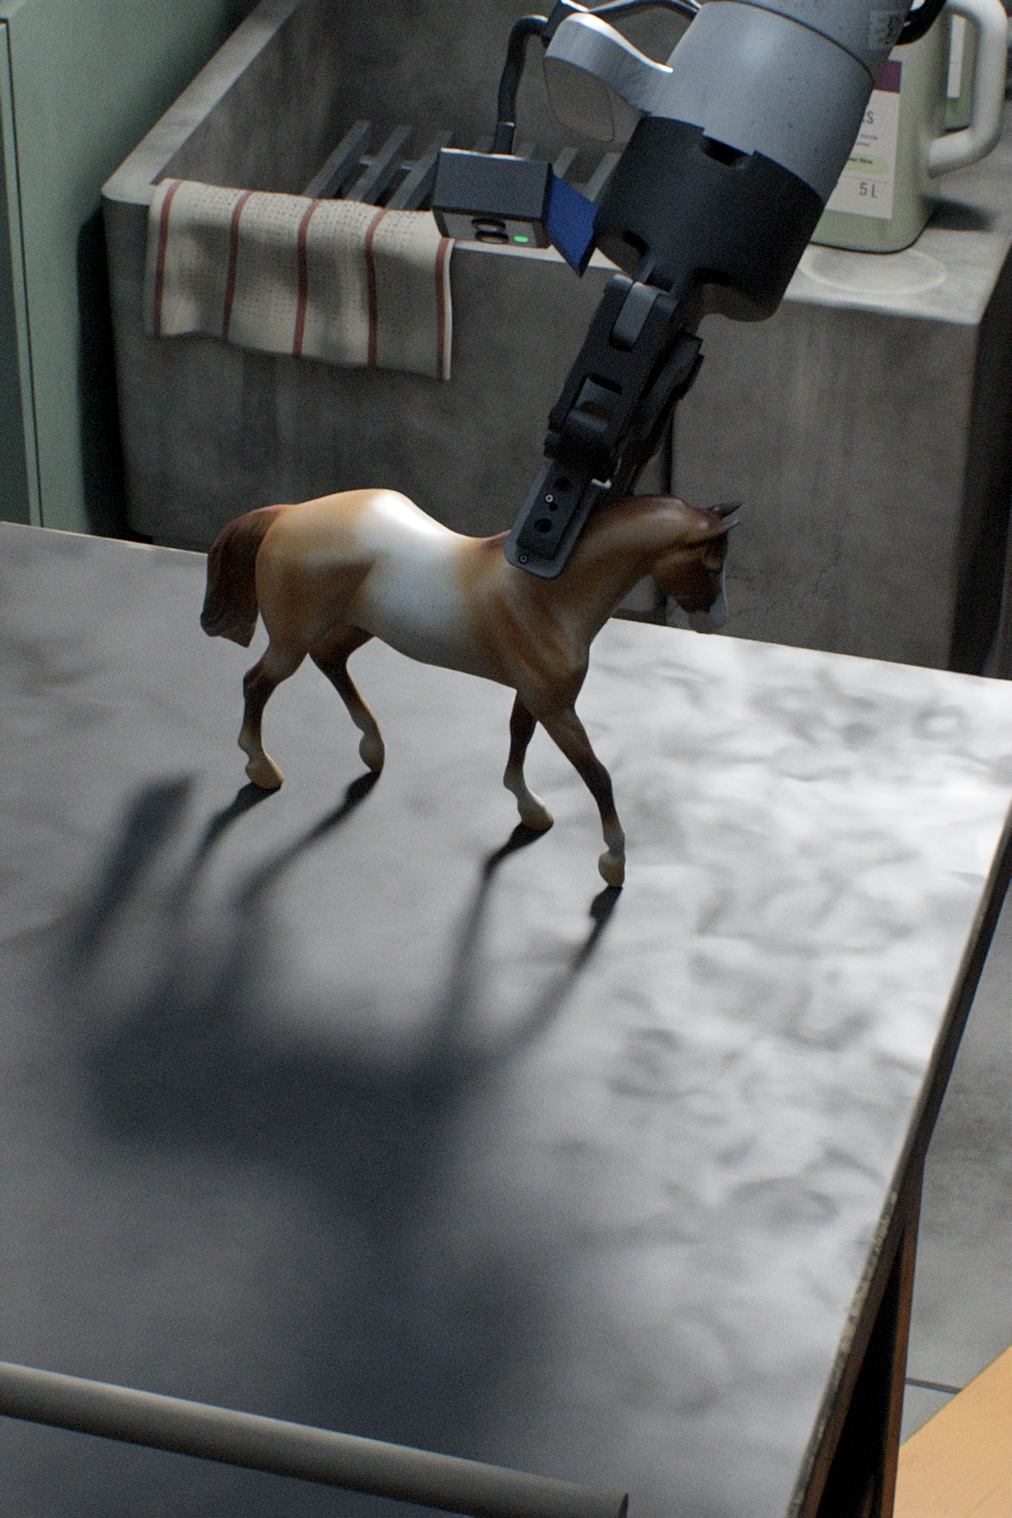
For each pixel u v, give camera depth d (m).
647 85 1.399
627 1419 1.206
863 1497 1.680
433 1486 1.048
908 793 1.489
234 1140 1.316
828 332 2.835
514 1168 1.305
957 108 3.040
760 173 1.379
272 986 1.387
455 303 2.911
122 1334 1.237
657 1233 1.278
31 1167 1.304
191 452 3.055
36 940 1.409
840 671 1.560
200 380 3.015
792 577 2.958
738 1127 1.324
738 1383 1.220
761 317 1.409
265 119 3.216
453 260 2.891
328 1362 1.227
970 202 2.950
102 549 1.635
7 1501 1.175
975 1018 2.800
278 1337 1.236
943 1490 2.390
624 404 1.346
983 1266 2.579
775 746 1.516
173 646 1.573
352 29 3.375
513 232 1.416
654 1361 1.228
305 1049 1.357
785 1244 1.274
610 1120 1.326
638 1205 1.290
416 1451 1.055
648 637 1.581
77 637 1.578
